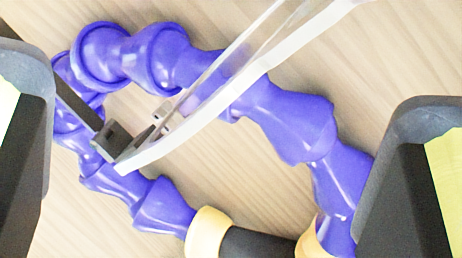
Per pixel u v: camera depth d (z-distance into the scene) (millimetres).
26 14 264
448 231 98
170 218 279
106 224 330
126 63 231
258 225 282
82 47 240
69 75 250
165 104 208
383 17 201
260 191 269
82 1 247
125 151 202
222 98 166
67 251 362
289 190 262
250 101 220
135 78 229
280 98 222
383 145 110
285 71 228
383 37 205
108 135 207
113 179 276
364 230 115
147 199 278
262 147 254
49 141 113
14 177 97
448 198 100
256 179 266
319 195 228
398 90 214
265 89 222
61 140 266
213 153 267
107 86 239
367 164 227
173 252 321
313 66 222
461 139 105
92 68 238
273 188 265
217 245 276
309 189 257
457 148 104
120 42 237
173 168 282
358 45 210
